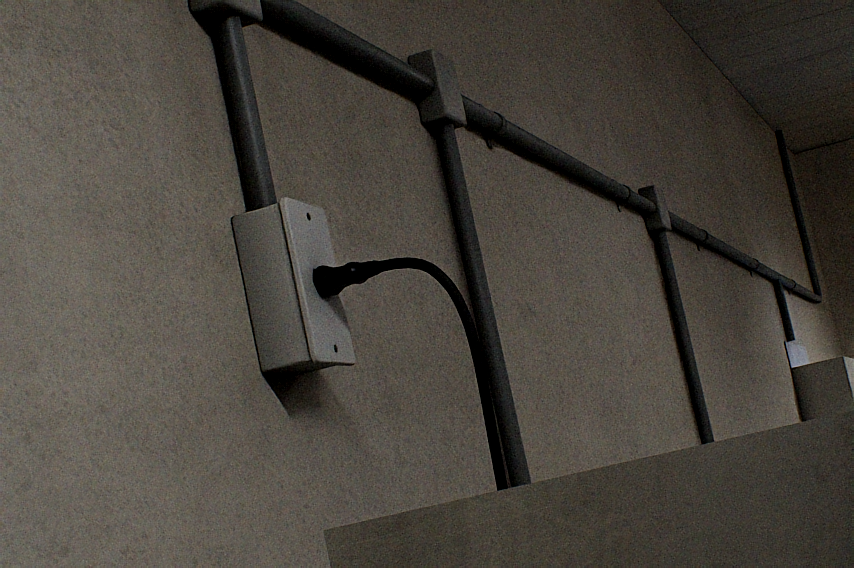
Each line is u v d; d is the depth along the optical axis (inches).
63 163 41.00
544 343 80.05
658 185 121.10
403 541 34.74
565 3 105.00
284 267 48.79
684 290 120.69
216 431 45.27
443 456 62.29
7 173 38.48
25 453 36.42
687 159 137.34
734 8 151.22
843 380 166.44
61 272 39.66
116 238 42.61
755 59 171.95
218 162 49.64
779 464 32.65
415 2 73.39
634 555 33.35
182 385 44.06
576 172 92.79
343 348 50.30
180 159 47.25
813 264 208.97
